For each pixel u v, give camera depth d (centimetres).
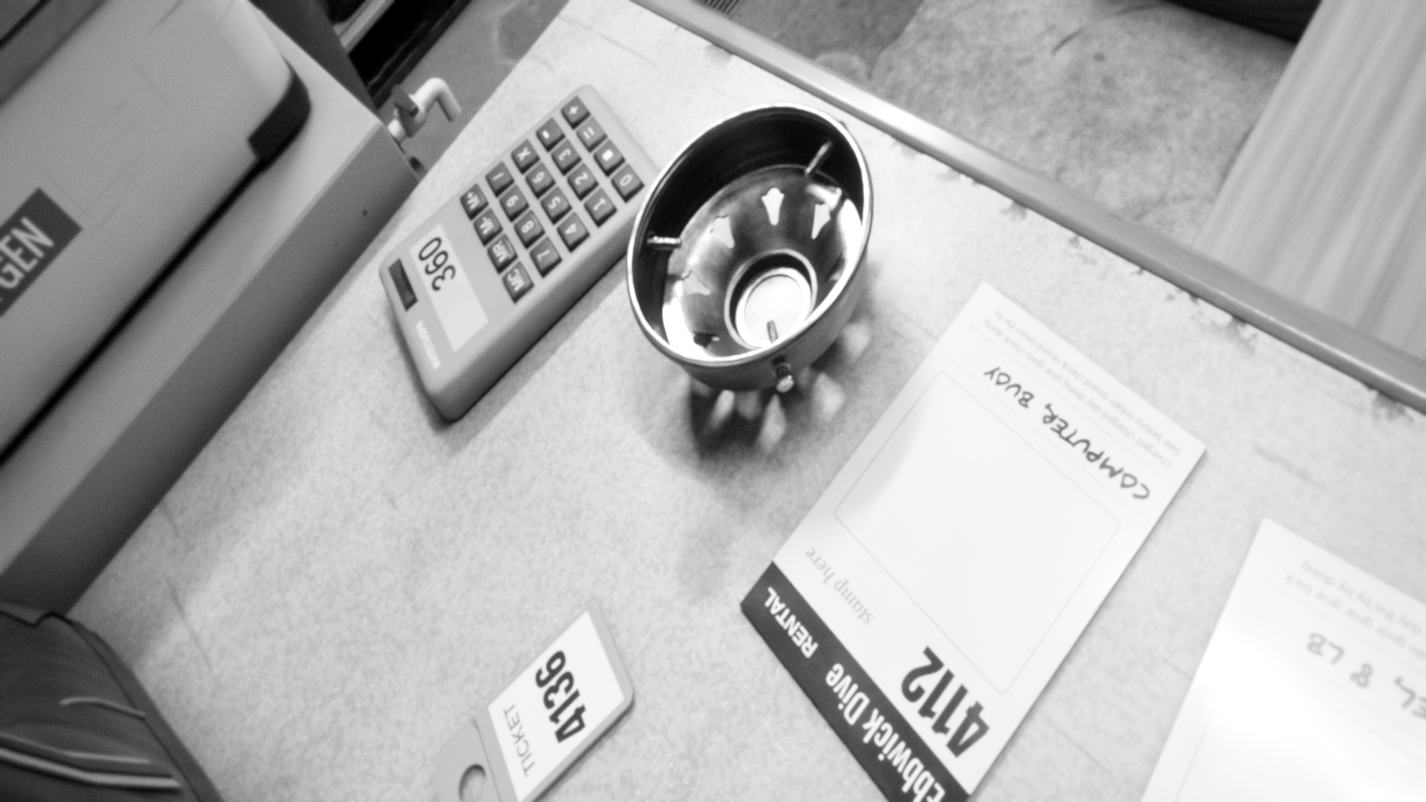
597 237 44.3
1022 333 35.3
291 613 42.4
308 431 47.6
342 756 37.9
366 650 39.9
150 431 48.6
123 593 47.1
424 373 43.5
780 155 40.8
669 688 34.1
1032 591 30.8
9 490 48.4
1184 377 32.6
